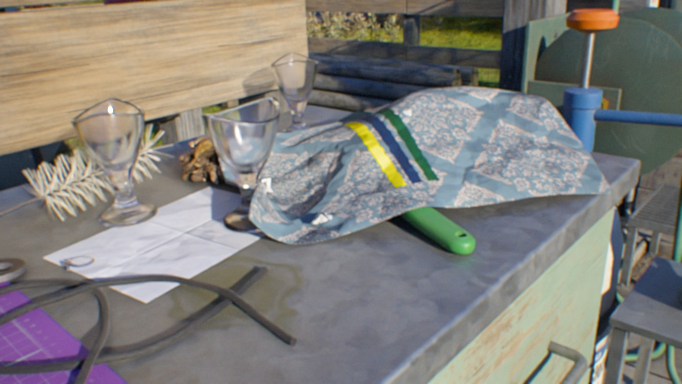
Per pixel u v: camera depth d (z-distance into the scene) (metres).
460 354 0.410
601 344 0.988
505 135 0.575
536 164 0.544
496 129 0.579
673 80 1.119
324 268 0.425
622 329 0.845
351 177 0.534
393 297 0.385
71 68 0.619
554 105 1.255
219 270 0.427
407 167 0.523
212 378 0.315
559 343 0.592
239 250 0.458
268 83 0.833
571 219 0.491
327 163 0.565
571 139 0.578
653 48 1.125
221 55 0.761
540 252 0.445
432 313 0.366
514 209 0.512
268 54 0.821
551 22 1.306
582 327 0.647
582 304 0.626
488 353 0.450
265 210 0.478
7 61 0.571
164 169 0.653
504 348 0.474
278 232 0.469
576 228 0.501
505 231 0.472
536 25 1.250
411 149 0.541
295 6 0.840
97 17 0.628
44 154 2.253
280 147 0.620
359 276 0.413
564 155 0.557
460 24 9.955
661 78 1.131
